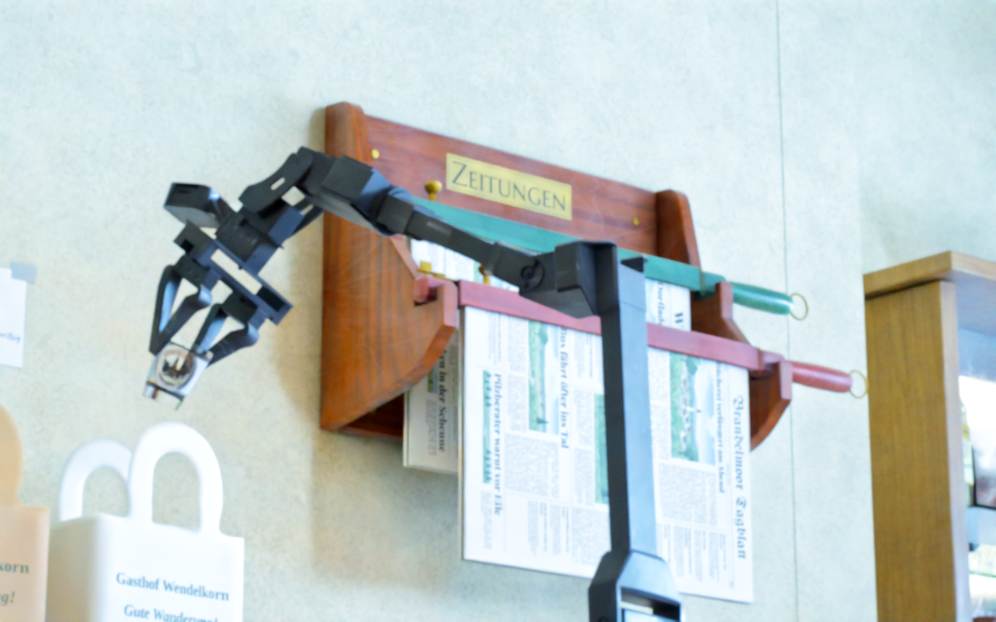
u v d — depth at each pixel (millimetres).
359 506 3351
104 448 3009
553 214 3629
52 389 3124
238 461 3258
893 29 5207
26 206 3157
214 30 3379
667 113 3829
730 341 3507
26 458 3083
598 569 2324
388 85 3530
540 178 3629
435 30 3600
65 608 2852
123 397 3180
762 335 3845
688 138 3843
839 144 4032
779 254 3903
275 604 3244
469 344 3250
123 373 3187
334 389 3330
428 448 3303
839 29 4090
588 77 3751
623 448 2361
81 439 3133
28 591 2787
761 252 3881
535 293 2421
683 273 3621
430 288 3225
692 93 3868
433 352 3217
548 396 3307
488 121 3621
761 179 3915
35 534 2806
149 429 2911
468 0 3648
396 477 3396
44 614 2794
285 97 3423
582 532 3292
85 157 3222
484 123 3616
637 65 3814
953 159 5229
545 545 3252
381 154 3473
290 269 3368
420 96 3559
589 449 3329
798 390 3864
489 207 3564
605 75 3771
